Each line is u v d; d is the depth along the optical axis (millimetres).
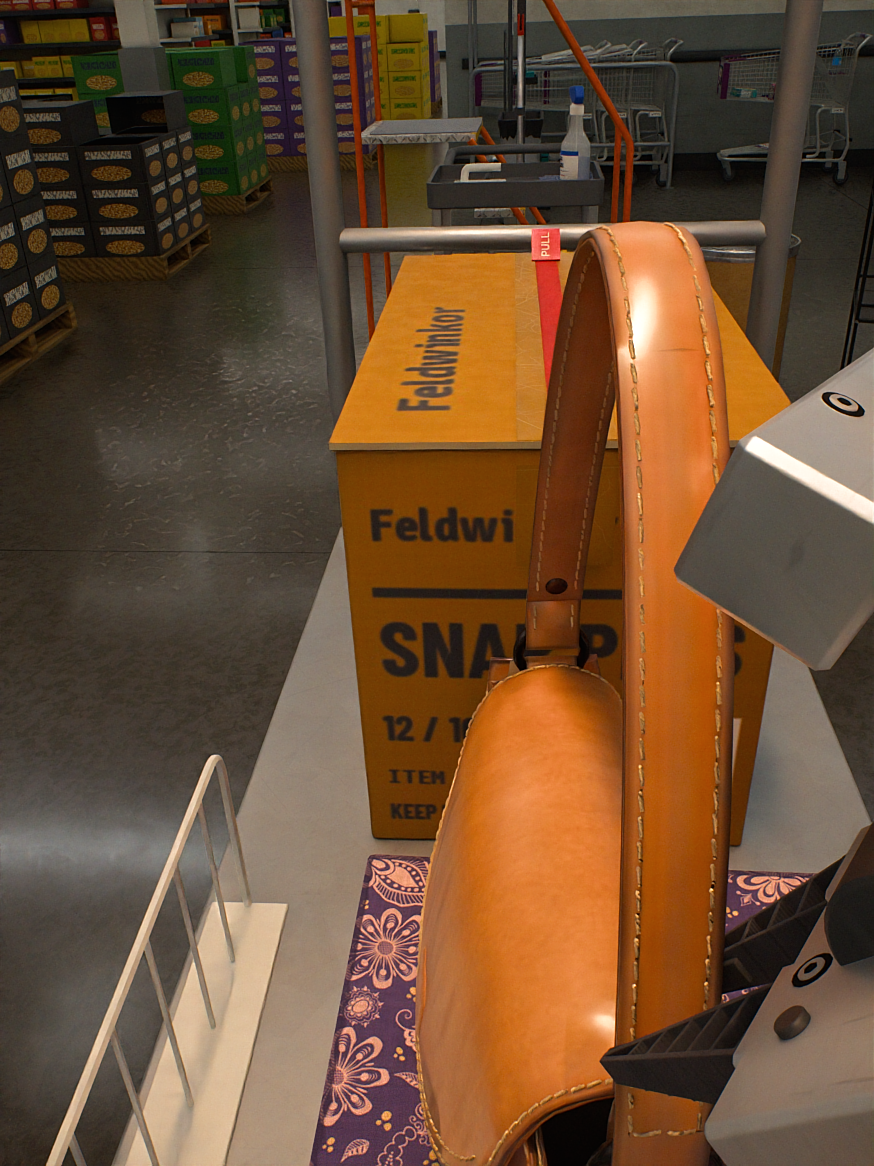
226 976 518
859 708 2248
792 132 760
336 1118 452
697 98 8597
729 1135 144
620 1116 245
